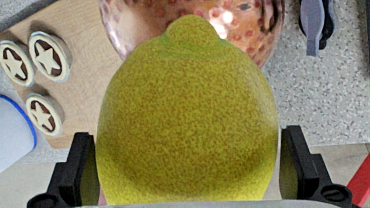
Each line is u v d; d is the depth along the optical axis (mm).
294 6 506
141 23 487
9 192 1449
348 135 544
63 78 716
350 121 534
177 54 215
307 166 205
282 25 510
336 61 509
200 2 454
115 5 500
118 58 662
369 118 519
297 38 522
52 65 709
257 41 478
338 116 539
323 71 523
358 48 489
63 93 771
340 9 480
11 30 769
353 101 520
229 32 464
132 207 167
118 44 527
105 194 235
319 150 1821
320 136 565
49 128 795
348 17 480
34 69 761
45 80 782
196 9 456
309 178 198
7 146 875
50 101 778
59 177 217
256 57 490
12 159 896
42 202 197
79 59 709
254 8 464
